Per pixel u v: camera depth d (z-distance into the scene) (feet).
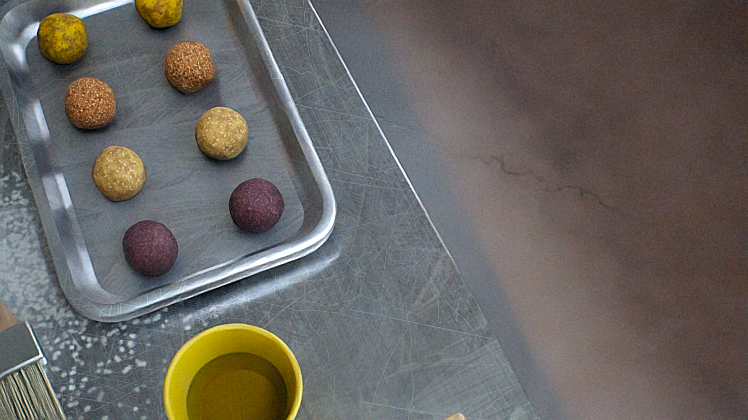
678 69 5.581
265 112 2.155
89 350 1.942
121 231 2.042
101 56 2.220
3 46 2.177
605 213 5.212
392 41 5.666
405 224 2.052
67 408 1.895
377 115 5.464
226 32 2.245
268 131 2.138
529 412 1.888
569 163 5.336
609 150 5.368
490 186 5.281
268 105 2.154
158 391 1.908
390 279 2.001
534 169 5.322
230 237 2.035
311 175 2.037
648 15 5.734
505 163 5.337
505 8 5.758
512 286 5.045
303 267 2.013
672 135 5.405
